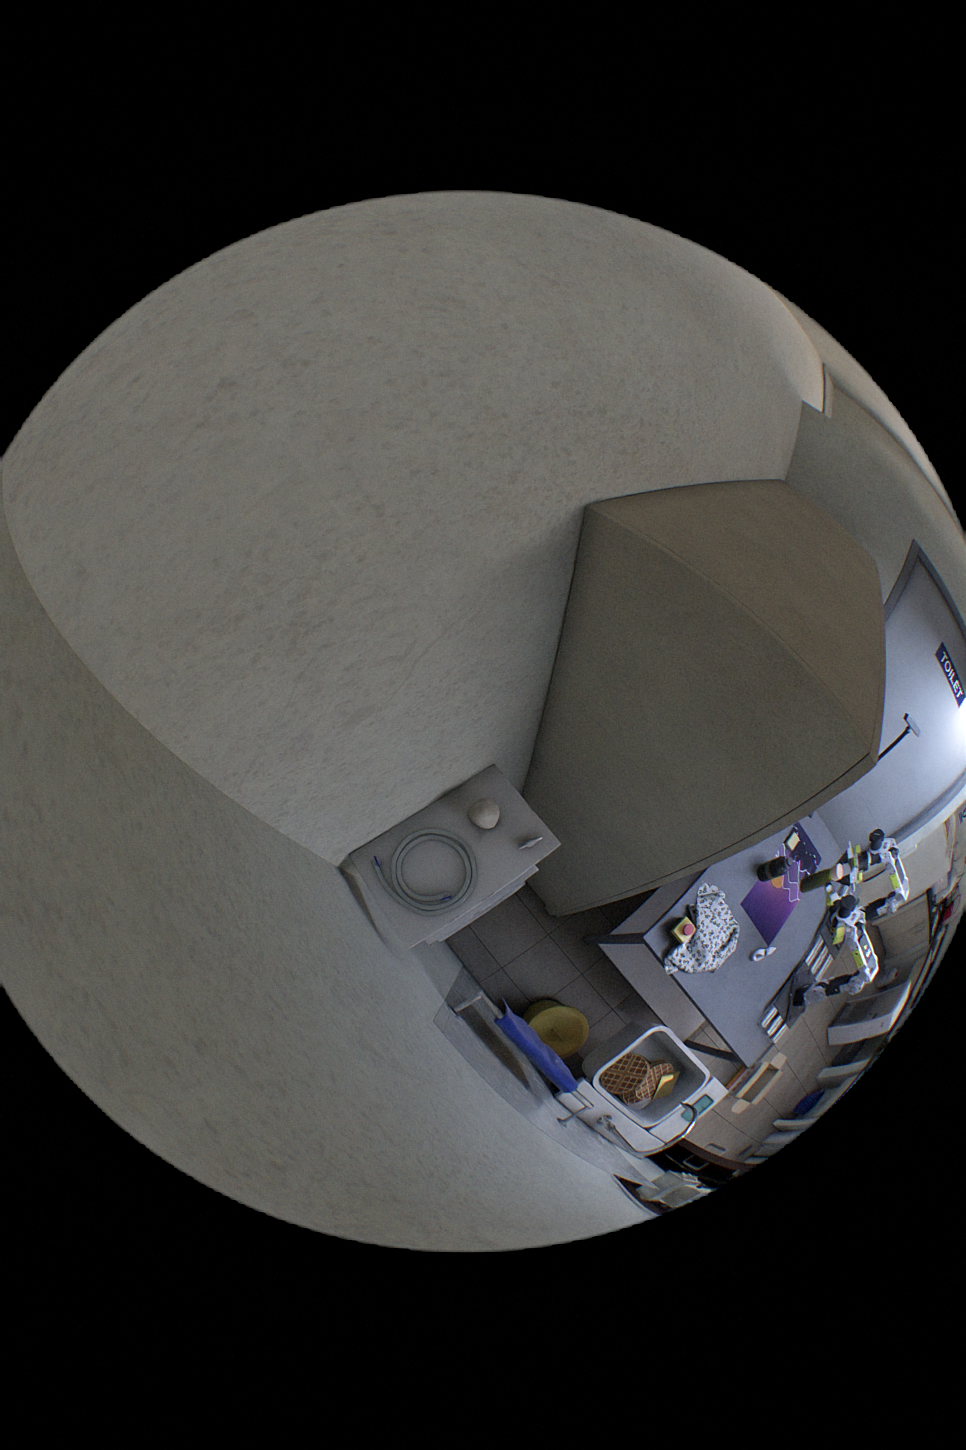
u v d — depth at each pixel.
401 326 0.139
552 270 0.109
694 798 0.475
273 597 0.260
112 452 0.092
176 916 0.163
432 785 0.702
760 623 0.273
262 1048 0.139
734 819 0.412
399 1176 0.087
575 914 1.755
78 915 0.077
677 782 0.496
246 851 0.342
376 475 0.235
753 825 0.381
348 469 0.218
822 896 0.897
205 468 0.153
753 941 0.885
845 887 0.849
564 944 1.671
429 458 0.247
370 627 0.348
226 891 0.250
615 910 1.746
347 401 0.174
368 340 0.140
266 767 0.391
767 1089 0.614
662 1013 1.218
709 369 0.259
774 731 0.305
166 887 0.171
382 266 0.080
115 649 0.186
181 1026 0.095
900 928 0.762
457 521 0.312
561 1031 1.146
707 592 0.309
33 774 0.083
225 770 0.351
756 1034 0.650
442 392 0.202
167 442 0.119
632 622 0.428
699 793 0.461
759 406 0.367
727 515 0.408
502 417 0.244
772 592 0.303
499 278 0.116
